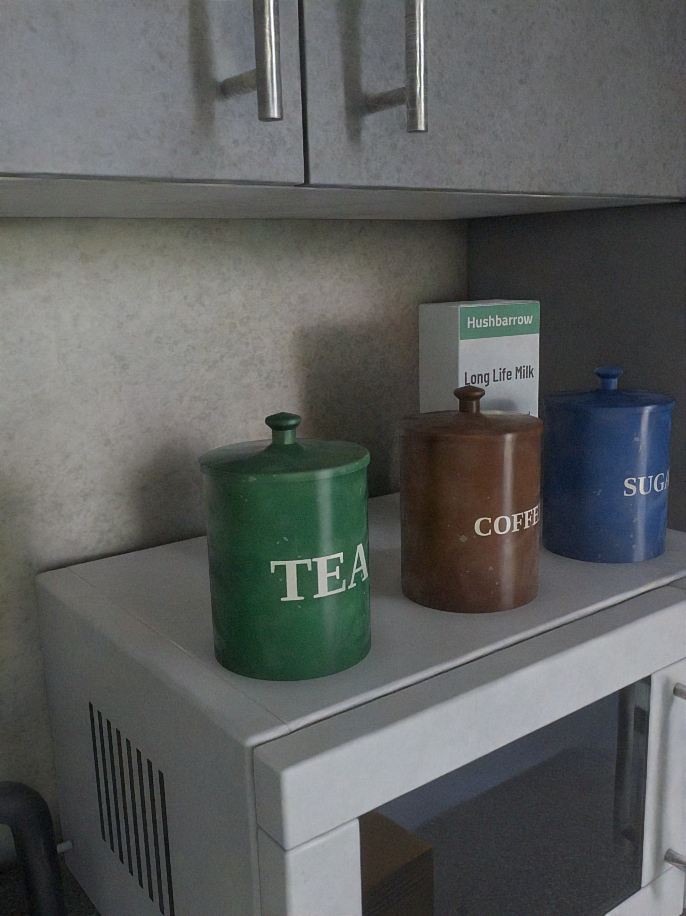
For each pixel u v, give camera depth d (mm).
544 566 674
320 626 498
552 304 891
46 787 776
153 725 535
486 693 493
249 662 504
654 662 591
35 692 756
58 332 721
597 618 579
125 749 582
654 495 672
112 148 421
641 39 638
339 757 434
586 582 638
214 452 528
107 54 413
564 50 593
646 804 614
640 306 811
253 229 814
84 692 632
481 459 566
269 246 827
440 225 948
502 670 510
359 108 502
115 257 740
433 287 955
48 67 398
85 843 687
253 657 502
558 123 600
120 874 629
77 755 669
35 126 399
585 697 550
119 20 414
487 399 777
